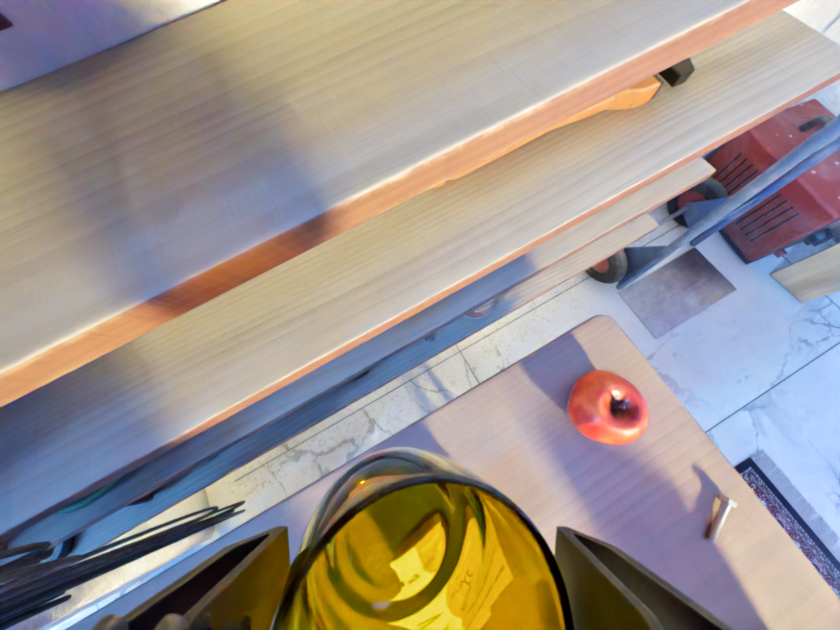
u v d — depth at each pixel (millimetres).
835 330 1044
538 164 351
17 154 176
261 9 204
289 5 203
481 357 1091
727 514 312
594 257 699
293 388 459
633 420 291
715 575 297
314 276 324
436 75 174
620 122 363
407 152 158
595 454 336
